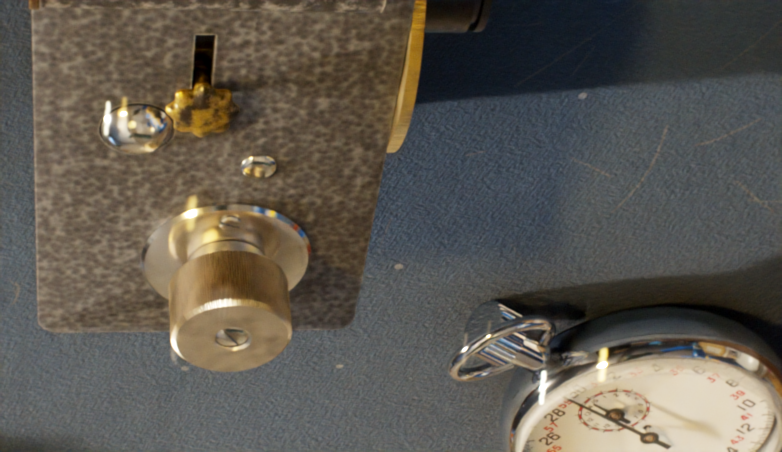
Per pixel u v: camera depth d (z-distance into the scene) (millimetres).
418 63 228
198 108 226
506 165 313
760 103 307
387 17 224
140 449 367
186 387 352
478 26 246
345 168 245
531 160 312
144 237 251
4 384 346
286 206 249
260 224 250
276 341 249
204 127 229
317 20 223
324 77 231
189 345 248
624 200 323
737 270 342
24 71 284
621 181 319
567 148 311
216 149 239
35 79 226
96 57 224
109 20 220
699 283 344
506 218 323
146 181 243
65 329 265
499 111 302
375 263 329
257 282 245
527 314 346
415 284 335
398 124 236
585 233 329
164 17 221
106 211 246
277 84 231
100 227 249
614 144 311
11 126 293
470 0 242
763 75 302
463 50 291
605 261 336
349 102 235
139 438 364
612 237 330
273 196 247
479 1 243
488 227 325
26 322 332
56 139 235
